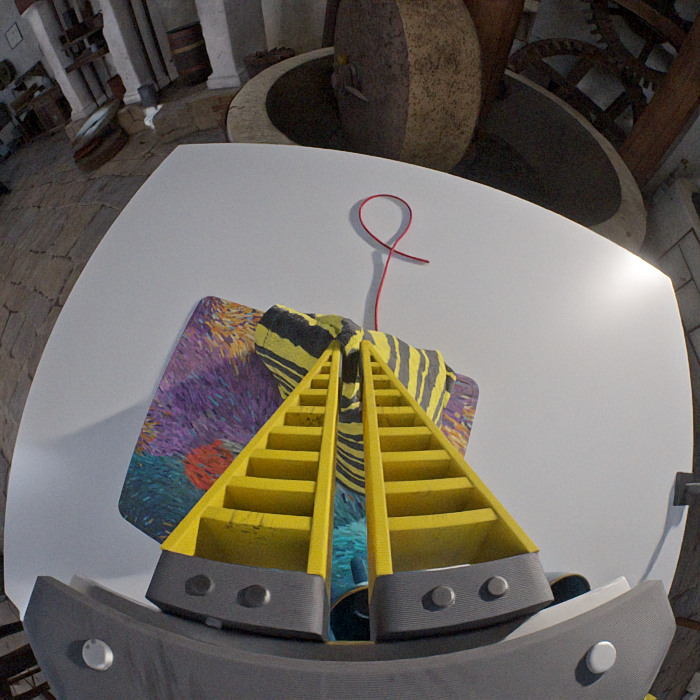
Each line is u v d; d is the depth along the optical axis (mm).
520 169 1610
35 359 1214
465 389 342
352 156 485
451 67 638
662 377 353
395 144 895
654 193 1960
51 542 240
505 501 298
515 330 372
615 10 607
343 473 277
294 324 169
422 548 62
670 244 1264
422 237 419
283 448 89
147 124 1829
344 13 795
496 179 1542
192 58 1571
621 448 315
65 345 348
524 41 1253
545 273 408
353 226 422
